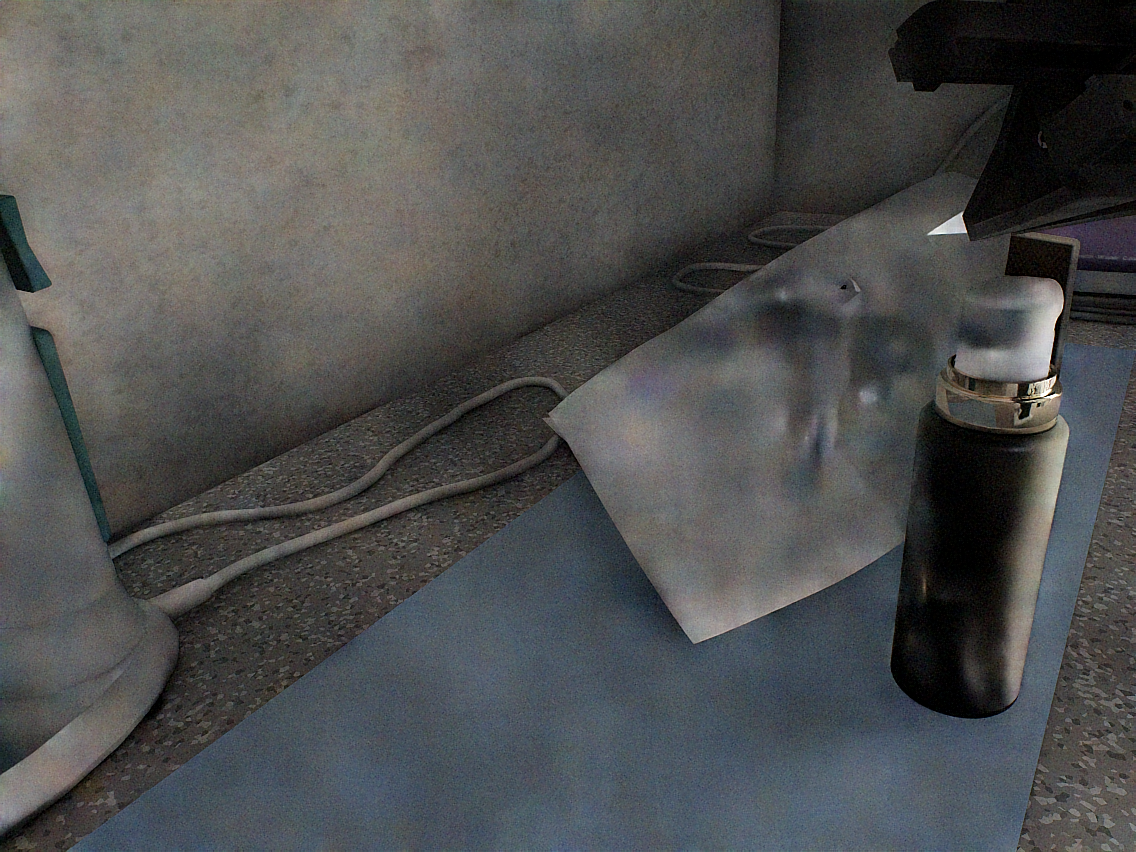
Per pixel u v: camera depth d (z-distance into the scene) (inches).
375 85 19.81
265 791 10.14
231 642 12.79
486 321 24.70
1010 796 9.52
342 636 12.78
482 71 22.66
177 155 16.23
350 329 20.54
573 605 13.12
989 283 9.21
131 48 15.18
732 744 10.42
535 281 26.29
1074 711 10.65
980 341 9.10
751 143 37.45
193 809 9.96
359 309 20.65
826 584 12.87
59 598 10.84
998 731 10.38
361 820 9.69
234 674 12.13
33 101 14.05
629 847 9.18
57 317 14.98
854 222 15.82
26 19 13.75
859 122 37.27
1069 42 8.08
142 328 16.28
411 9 20.28
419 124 21.16
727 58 34.10
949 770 9.89
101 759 10.61
